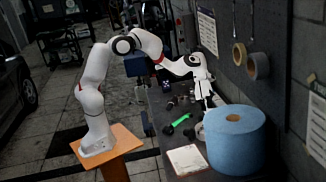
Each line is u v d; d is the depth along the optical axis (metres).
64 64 6.629
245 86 1.433
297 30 0.903
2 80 3.594
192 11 2.293
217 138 1.170
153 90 2.209
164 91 2.119
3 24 8.240
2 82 3.582
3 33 8.367
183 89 2.134
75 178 2.786
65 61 6.219
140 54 2.998
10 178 2.961
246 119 1.207
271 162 1.269
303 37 0.880
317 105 0.882
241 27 1.306
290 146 1.137
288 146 1.155
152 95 2.128
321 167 0.949
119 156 1.553
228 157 1.189
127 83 4.865
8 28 8.315
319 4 0.772
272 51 1.062
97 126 1.557
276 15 0.973
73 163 3.018
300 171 1.102
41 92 5.167
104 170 1.684
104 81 5.143
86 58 6.789
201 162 1.341
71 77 5.667
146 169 2.732
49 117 4.149
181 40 2.396
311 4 0.805
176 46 3.572
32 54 8.168
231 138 1.136
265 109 1.252
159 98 2.061
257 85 1.278
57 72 6.138
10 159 3.294
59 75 5.919
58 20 7.891
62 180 2.791
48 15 7.735
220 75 1.912
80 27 11.146
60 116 4.118
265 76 1.078
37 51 8.425
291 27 0.933
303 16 0.855
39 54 8.017
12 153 3.407
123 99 4.293
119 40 1.396
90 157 1.573
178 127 1.662
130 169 2.771
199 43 2.311
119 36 1.440
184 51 3.124
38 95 5.052
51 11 7.700
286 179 1.248
